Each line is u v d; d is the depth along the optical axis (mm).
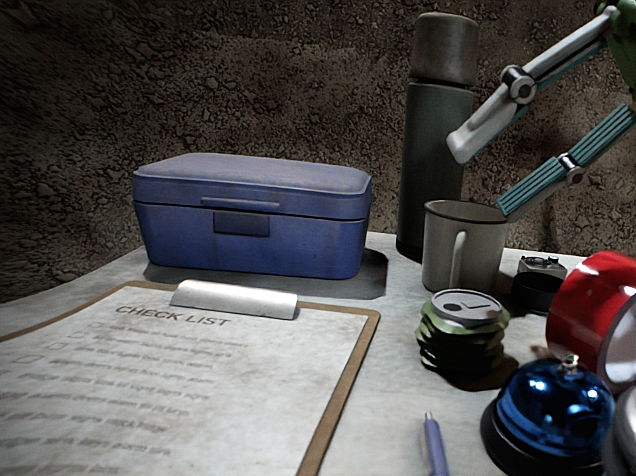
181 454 212
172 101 1055
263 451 223
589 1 1049
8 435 210
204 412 242
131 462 201
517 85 281
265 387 271
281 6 1023
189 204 394
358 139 1134
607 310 283
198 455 213
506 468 237
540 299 439
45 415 222
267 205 398
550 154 1148
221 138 1119
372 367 315
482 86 1086
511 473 236
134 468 199
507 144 1135
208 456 214
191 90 1059
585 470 230
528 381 243
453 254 396
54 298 338
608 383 310
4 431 212
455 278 401
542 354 367
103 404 233
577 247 1201
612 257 313
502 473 239
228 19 1023
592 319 288
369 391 289
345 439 246
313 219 414
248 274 434
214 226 402
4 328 295
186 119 1083
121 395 242
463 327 307
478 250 428
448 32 449
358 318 371
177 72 1033
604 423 233
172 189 387
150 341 296
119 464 199
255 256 426
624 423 175
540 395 234
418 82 481
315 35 1051
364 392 287
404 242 546
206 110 1090
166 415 234
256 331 329
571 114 1126
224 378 272
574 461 242
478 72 1077
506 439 242
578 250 1200
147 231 402
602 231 1219
